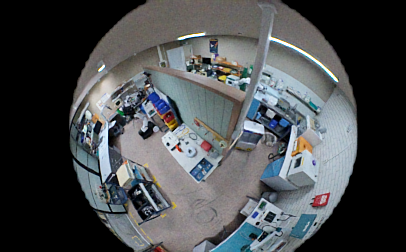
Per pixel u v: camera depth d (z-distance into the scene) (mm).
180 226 1148
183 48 3311
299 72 1235
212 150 1396
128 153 2089
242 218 1297
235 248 481
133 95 1397
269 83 2055
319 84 943
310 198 515
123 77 2035
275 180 1285
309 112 1581
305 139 1238
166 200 1504
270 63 1667
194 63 3234
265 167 1988
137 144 2306
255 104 2311
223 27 733
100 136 1584
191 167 1250
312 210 312
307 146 1113
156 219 1146
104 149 1343
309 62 845
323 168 598
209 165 1257
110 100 1988
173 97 1272
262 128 1687
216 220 1301
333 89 610
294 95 1724
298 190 898
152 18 138
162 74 1005
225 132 870
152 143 2360
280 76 1714
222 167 2042
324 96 964
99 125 1581
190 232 1075
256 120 2896
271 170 1505
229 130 794
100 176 897
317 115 1343
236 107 557
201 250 553
